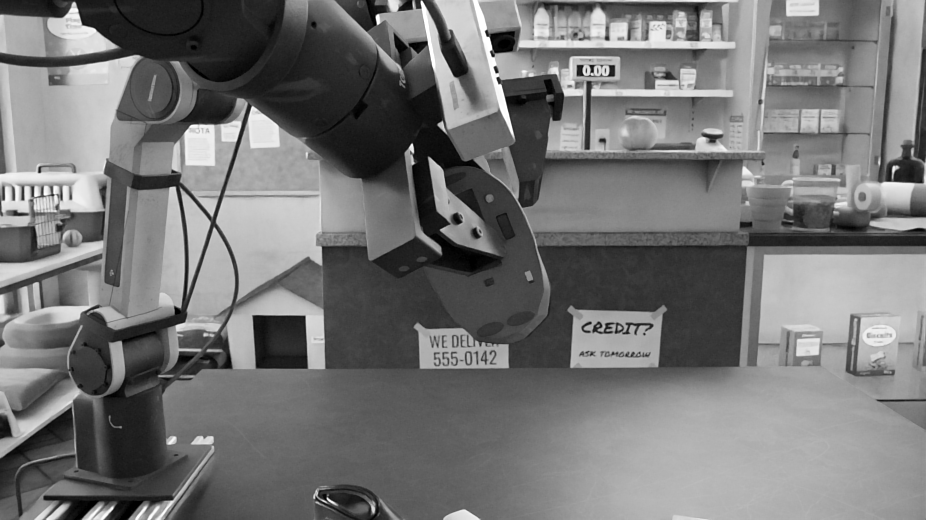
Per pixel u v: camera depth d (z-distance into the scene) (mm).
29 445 2853
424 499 800
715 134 2163
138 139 710
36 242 2732
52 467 2664
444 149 431
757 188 1812
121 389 762
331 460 896
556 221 1773
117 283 746
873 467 873
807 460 893
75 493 752
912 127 3434
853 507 778
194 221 3972
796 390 1141
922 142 3393
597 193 1764
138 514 723
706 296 1807
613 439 959
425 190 357
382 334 1811
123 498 749
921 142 3393
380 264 344
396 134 352
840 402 1088
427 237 341
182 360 3582
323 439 959
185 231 789
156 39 282
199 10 273
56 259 2779
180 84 660
